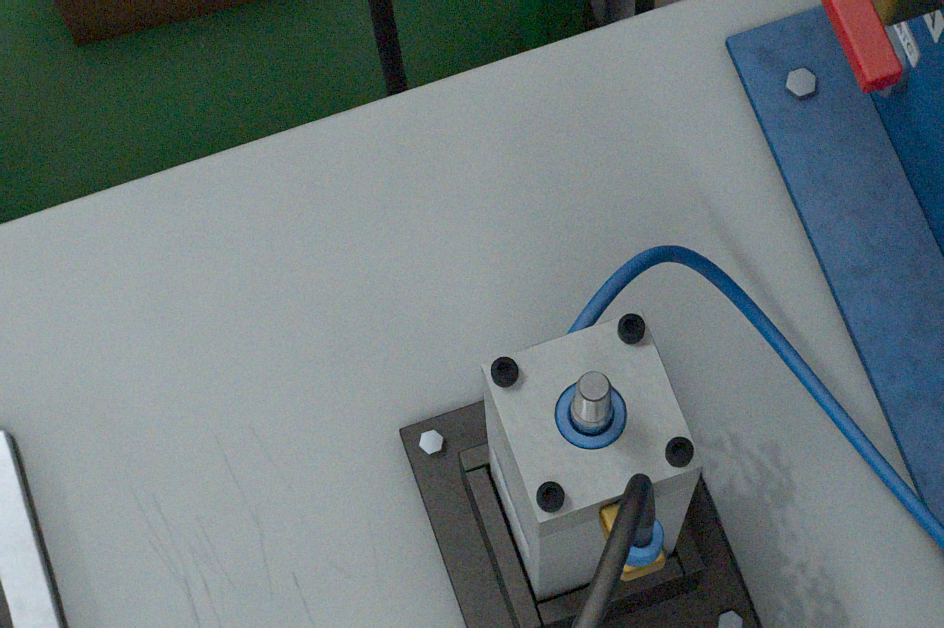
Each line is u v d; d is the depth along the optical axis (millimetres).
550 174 760
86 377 739
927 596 705
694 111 767
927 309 733
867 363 727
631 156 762
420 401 733
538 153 763
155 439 730
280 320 744
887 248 741
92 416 734
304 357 739
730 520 716
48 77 1530
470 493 681
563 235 752
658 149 762
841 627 702
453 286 747
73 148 1511
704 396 731
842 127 757
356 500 721
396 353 739
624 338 556
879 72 601
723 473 721
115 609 711
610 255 749
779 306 741
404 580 712
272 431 730
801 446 724
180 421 732
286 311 745
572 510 545
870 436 724
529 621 658
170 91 1524
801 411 728
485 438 719
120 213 759
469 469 675
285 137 768
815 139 755
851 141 755
